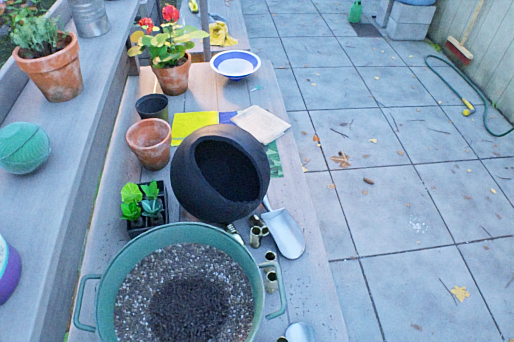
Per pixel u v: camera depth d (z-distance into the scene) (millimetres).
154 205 767
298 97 2644
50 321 551
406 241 1768
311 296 720
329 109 2548
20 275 314
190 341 591
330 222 1855
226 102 1188
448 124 2454
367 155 2213
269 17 3697
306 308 701
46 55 462
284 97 2641
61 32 493
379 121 2458
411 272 1643
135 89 1246
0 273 280
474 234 1790
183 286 668
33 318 286
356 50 3204
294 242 807
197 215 773
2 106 477
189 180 730
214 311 639
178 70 1115
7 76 492
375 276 1633
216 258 673
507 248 1723
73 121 478
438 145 2291
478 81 2832
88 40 656
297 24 3580
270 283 678
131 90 1241
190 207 760
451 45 3062
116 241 807
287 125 1103
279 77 2838
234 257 655
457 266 1658
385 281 1613
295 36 3376
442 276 1622
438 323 1461
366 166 2145
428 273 1636
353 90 2727
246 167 894
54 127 469
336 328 671
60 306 594
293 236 816
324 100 2623
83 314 682
